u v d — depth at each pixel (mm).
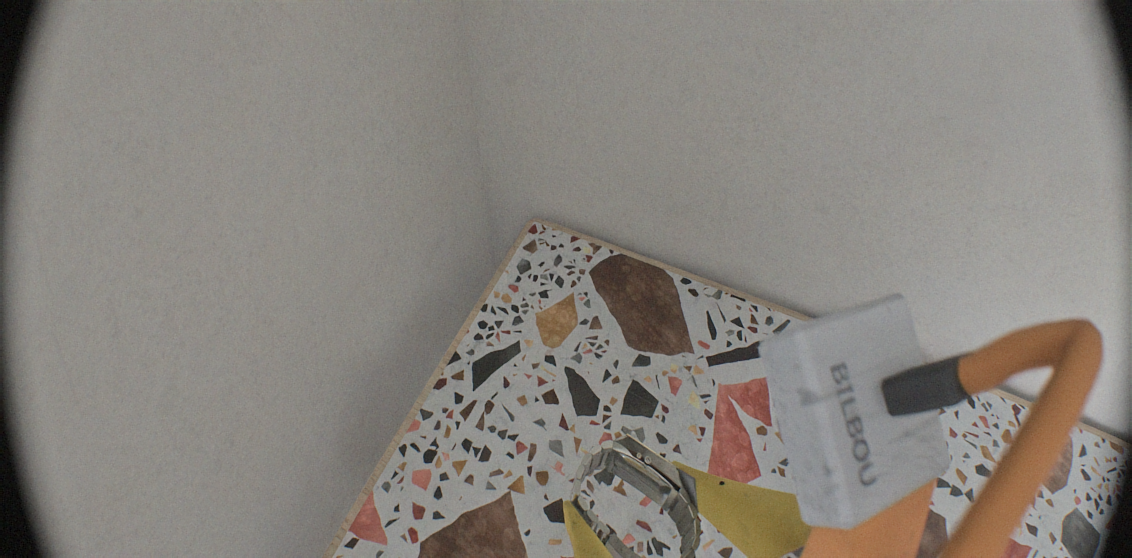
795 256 671
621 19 593
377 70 560
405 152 643
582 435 589
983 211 525
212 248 421
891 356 110
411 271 718
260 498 539
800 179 607
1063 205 476
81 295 321
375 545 515
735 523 223
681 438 586
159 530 420
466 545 517
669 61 597
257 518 540
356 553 510
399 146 629
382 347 696
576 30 626
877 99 516
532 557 510
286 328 525
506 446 581
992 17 423
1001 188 502
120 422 368
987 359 85
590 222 799
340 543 515
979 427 582
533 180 801
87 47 287
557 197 800
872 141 543
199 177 394
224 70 392
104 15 293
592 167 736
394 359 731
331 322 589
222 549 498
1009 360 81
